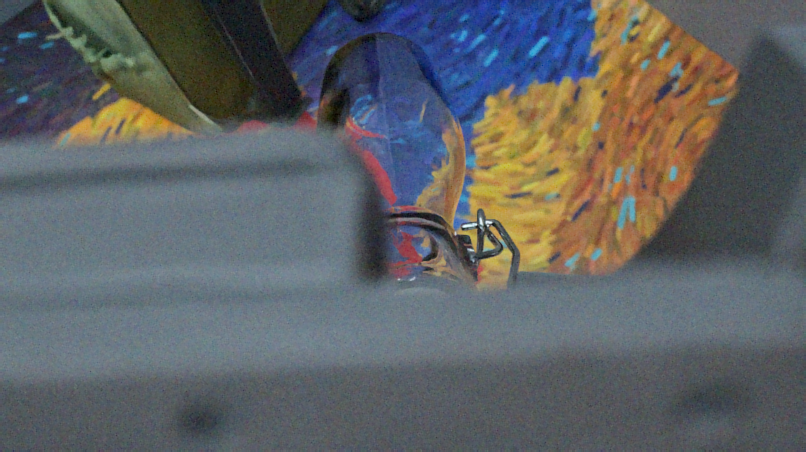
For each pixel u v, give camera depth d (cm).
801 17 46.0
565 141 52.3
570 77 54.3
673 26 55.7
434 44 56.0
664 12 55.8
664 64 54.4
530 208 50.5
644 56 54.8
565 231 49.7
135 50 41.3
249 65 43.1
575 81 54.2
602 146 52.0
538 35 55.9
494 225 16.7
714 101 53.0
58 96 55.6
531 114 53.3
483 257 15.7
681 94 53.4
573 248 49.2
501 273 48.8
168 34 40.2
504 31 56.2
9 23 58.5
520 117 53.2
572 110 53.3
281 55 46.5
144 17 37.6
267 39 44.1
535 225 50.0
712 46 54.3
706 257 5.2
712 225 5.0
